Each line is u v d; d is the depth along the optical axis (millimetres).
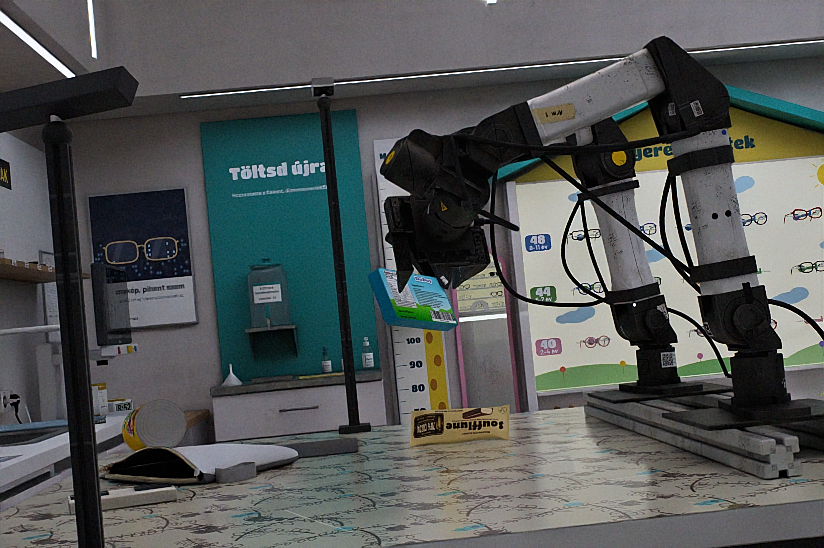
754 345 1393
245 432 4513
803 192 5016
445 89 5031
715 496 1133
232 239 4945
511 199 4887
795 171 5019
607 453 1534
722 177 1418
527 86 5046
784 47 4841
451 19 4641
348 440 2026
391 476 1513
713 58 4927
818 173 5022
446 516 1167
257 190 4959
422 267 1703
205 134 4961
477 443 1804
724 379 4966
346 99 5013
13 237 4210
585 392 2099
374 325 4950
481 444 1785
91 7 4207
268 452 1726
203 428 4771
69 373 1066
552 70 4853
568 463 1474
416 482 1434
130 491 1487
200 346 4940
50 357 4170
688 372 4960
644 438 1660
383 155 4987
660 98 1478
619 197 1872
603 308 4960
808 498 1075
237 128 4968
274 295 4766
